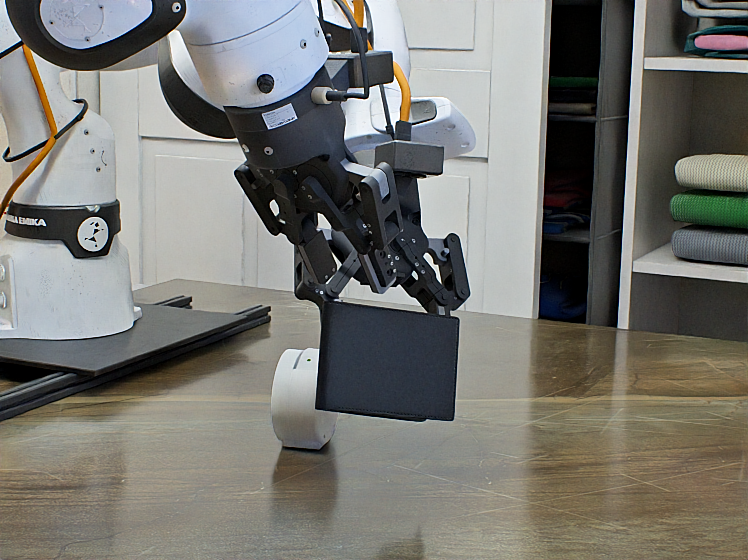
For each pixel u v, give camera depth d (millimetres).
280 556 912
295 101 880
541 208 1859
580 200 2195
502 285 1882
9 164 2182
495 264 1881
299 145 894
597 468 1113
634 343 1572
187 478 1067
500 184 1859
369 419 1241
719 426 1241
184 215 2105
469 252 1905
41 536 938
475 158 1878
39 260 1411
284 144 893
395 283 1082
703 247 2093
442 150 1028
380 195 906
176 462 1106
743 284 2424
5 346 1380
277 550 923
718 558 924
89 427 1197
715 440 1197
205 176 2076
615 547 941
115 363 1321
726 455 1154
